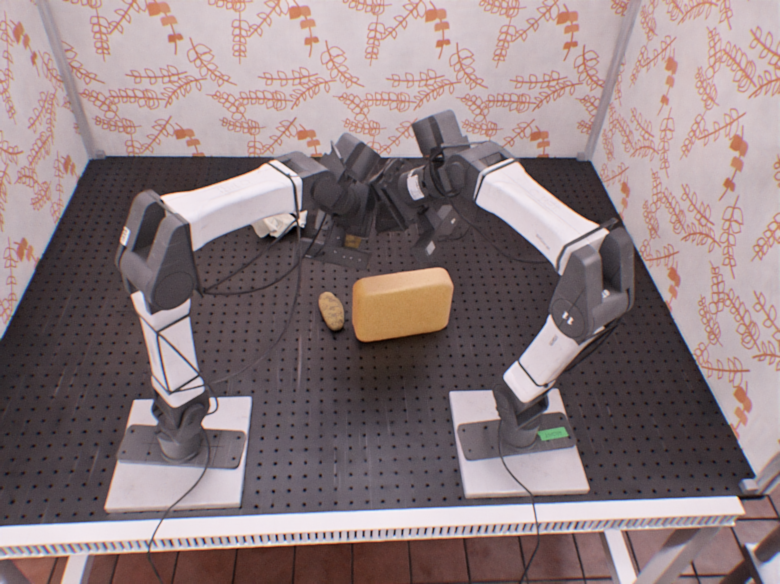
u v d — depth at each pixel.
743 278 1.125
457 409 1.149
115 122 1.637
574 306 0.789
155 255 0.769
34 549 0.977
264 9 1.465
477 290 1.397
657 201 1.424
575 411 1.178
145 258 0.795
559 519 1.028
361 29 1.511
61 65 1.510
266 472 1.061
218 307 1.325
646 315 1.366
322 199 0.918
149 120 1.640
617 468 1.097
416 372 1.226
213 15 1.467
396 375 1.218
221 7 1.456
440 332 1.303
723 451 1.131
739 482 1.089
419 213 1.039
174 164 1.689
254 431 1.116
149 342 0.882
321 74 1.583
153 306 0.806
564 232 0.787
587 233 0.778
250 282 1.382
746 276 1.117
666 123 1.381
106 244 1.449
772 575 1.526
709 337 1.231
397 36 1.529
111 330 1.267
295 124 1.674
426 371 1.229
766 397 1.069
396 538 1.035
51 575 1.693
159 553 1.744
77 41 1.488
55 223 1.481
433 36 1.534
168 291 0.794
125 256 0.808
